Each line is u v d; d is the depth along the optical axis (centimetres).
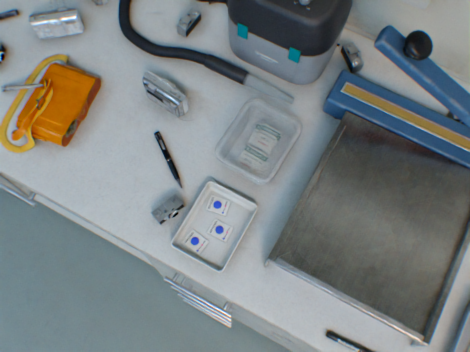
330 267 90.8
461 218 94.2
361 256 91.6
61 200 102.2
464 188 96.3
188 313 181.7
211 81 112.1
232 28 103.9
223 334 179.3
